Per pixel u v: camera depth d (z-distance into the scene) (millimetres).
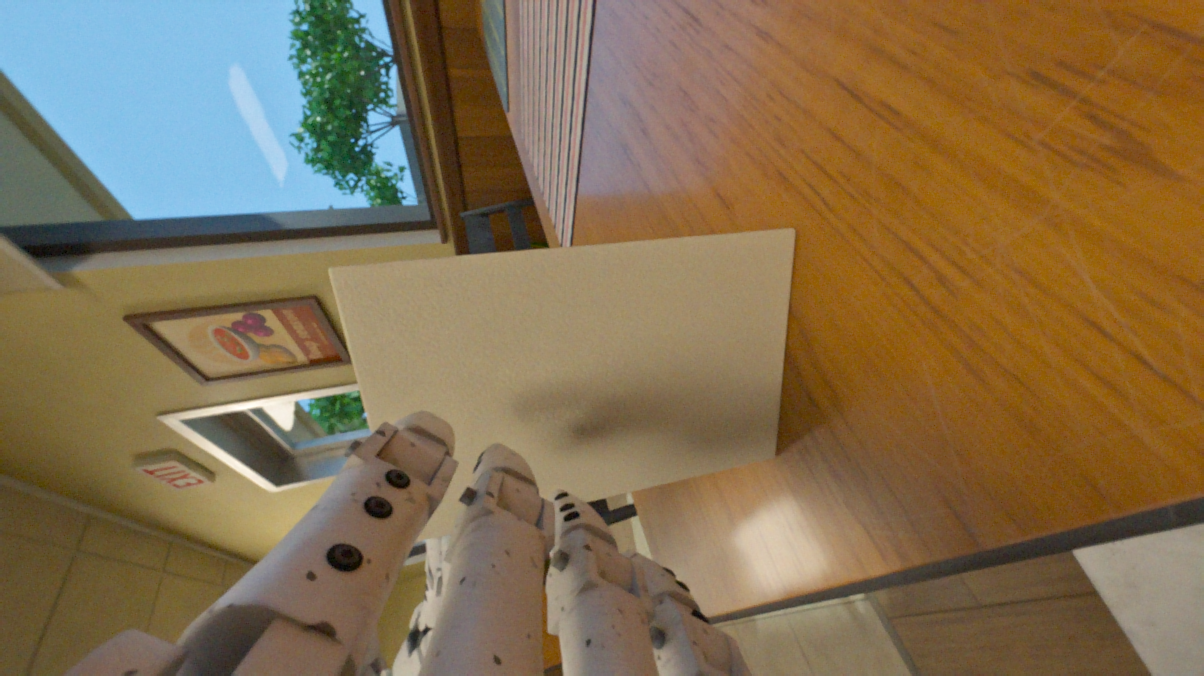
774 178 139
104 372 1494
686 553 257
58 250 1203
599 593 65
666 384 136
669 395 138
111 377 1520
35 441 1654
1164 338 65
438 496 61
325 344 1693
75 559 2005
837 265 120
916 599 931
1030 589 721
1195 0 58
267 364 1686
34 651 1786
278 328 1560
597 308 122
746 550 190
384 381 112
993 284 85
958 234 90
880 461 116
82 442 1733
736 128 153
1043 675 721
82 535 2059
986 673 812
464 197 1363
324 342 1683
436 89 1088
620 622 61
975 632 820
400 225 1457
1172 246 63
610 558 75
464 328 113
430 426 81
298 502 2723
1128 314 68
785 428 152
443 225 1411
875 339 112
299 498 2683
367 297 105
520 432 127
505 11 574
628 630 60
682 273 126
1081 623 662
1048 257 76
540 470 133
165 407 1715
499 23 623
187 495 2276
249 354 1618
